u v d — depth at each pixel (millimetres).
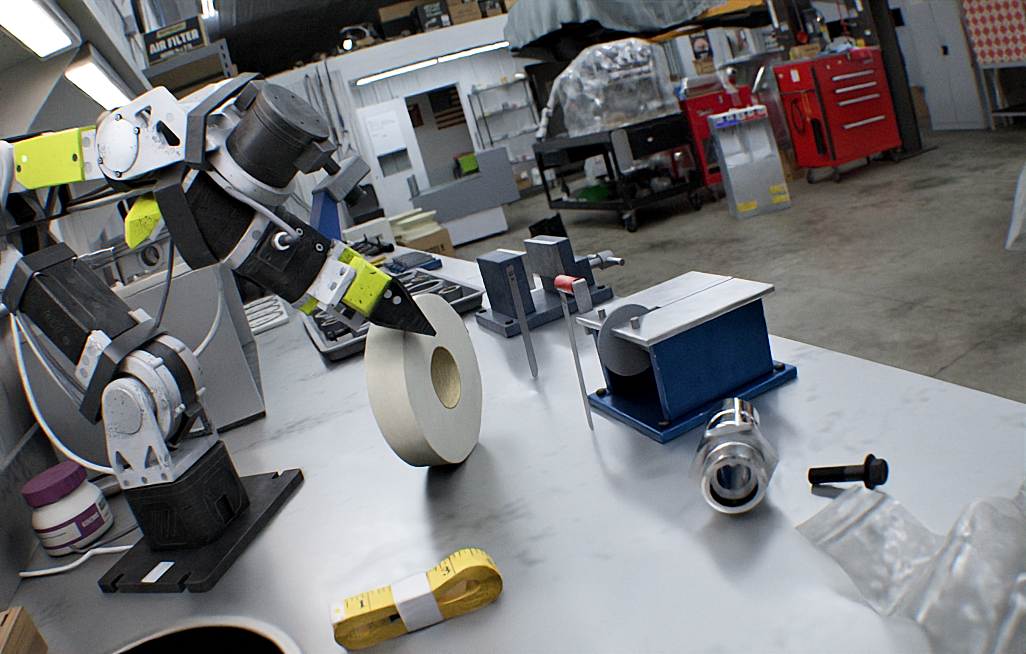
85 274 539
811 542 357
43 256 511
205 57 2630
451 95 12422
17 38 503
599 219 7599
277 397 929
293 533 540
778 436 475
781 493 410
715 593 345
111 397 500
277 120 430
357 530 520
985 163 5385
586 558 411
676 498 444
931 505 345
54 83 639
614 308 596
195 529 527
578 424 593
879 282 3427
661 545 401
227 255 482
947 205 4434
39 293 493
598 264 971
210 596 472
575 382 684
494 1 10192
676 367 523
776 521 386
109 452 519
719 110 6655
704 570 366
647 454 510
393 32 10250
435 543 474
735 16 8888
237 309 1305
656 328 519
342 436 721
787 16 6784
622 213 7572
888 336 2795
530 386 708
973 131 7152
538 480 521
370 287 465
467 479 554
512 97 11532
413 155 10989
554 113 13159
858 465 382
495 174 8224
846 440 440
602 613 358
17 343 504
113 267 1020
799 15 6819
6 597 516
